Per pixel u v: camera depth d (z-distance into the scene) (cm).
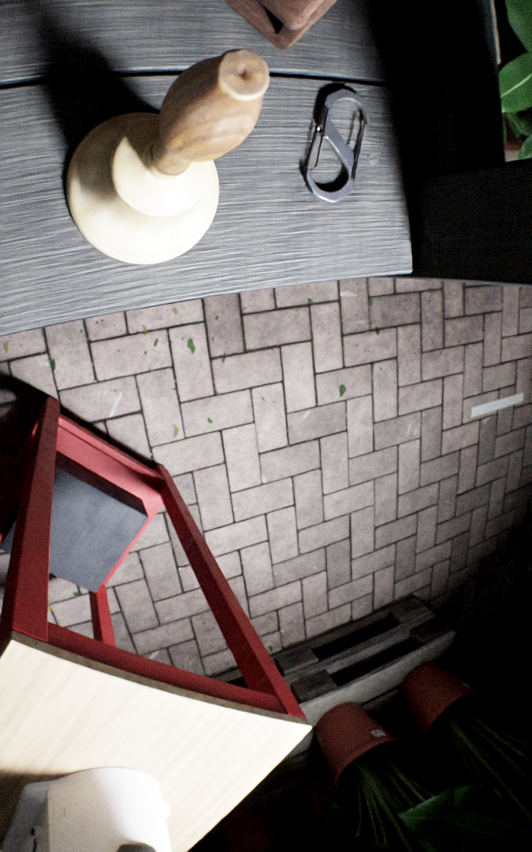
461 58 23.4
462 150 25.4
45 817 38.0
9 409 110.2
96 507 101.1
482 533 199.0
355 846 113.2
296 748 152.5
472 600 213.9
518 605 236.5
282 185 25.5
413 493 172.7
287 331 133.2
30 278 22.0
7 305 22.0
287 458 146.1
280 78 23.3
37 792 38.6
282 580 160.7
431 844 103.1
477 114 25.1
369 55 24.7
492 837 93.9
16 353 107.0
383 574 180.4
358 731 138.6
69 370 113.5
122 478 112.0
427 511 178.9
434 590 197.9
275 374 136.0
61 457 101.5
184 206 19.1
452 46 23.0
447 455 174.0
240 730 47.5
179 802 48.3
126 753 42.5
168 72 21.6
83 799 38.4
